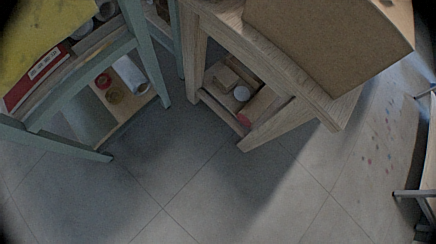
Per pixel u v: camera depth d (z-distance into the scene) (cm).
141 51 39.4
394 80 113.9
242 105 68.5
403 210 83.1
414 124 105.5
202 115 79.8
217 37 35.9
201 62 53.0
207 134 77.8
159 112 77.2
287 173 78.3
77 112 56.2
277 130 43.0
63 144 37.5
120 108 59.1
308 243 70.8
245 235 68.5
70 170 64.4
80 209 61.1
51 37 14.8
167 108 77.8
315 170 80.8
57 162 64.1
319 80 23.8
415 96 112.6
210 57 89.0
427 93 100.6
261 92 64.3
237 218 70.0
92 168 66.4
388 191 84.6
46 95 70.6
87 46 29.6
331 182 80.4
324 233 73.0
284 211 73.4
